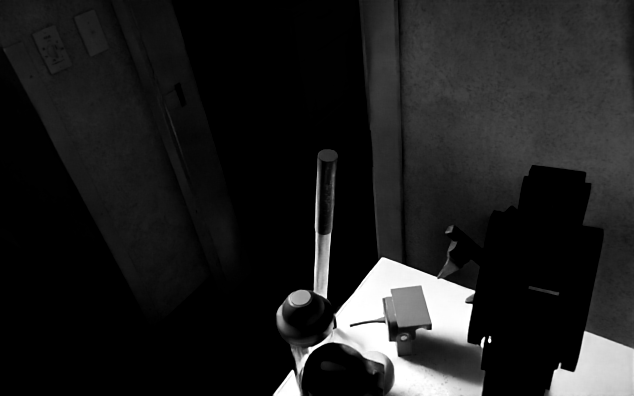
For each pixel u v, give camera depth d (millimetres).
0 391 2033
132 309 2027
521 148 1062
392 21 1042
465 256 729
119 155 1698
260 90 3033
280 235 2562
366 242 2447
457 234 734
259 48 2840
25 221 2156
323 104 3042
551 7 877
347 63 3149
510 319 419
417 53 1070
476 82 1033
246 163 3124
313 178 2915
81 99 1538
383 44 1084
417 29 1039
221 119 3305
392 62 1097
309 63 2818
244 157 3181
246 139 3352
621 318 1169
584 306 401
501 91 1015
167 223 1954
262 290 2284
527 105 1001
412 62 1089
